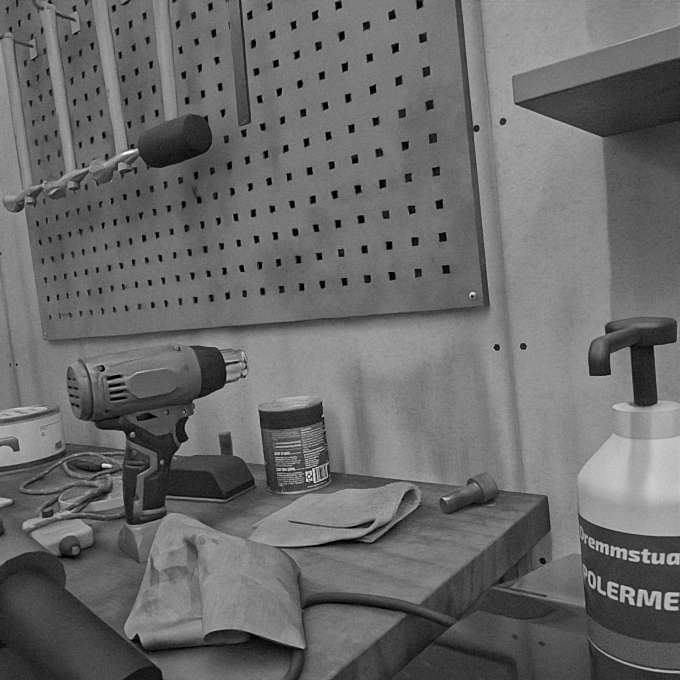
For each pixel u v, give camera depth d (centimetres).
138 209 112.1
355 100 82.4
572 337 71.0
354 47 81.5
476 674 38.1
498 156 73.6
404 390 85.2
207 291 103.9
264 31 90.1
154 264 111.3
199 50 98.3
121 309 118.7
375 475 89.8
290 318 93.7
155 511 70.5
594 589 29.1
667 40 42.7
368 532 65.5
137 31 106.5
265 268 95.5
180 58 101.1
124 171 103.3
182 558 54.2
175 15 100.6
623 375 68.2
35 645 41.4
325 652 47.1
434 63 75.2
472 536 65.2
